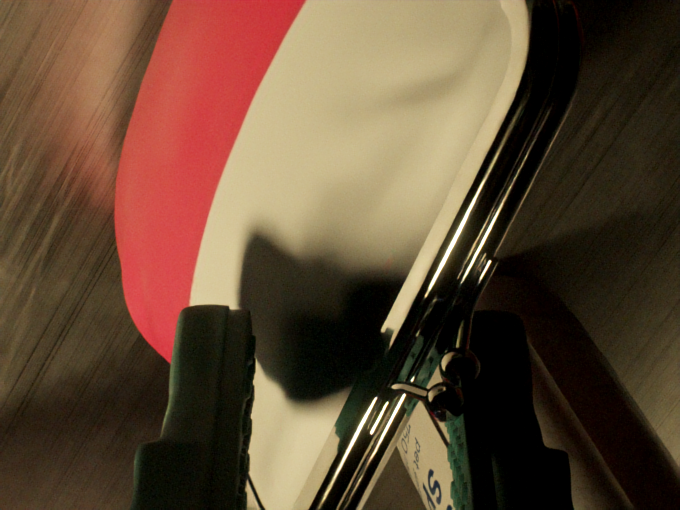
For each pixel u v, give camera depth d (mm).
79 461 358
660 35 338
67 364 340
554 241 364
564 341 343
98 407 350
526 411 224
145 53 302
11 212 313
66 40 294
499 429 219
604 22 331
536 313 350
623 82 343
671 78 346
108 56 299
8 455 350
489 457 215
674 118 353
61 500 363
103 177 315
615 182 359
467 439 218
